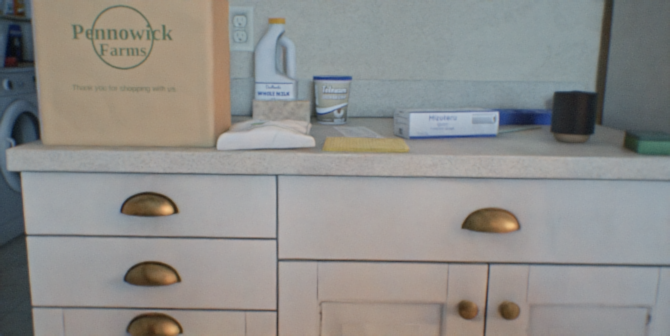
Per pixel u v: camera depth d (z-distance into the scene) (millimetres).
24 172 1070
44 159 1045
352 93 1631
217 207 1078
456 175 1041
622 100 1482
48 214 1084
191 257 1096
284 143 1066
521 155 1042
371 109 1639
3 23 3591
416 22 1617
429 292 1103
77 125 1090
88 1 1047
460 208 1072
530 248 1084
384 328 1119
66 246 1095
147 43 1059
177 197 1075
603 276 1093
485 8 1607
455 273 1095
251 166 1042
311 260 1104
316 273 1099
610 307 1112
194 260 1097
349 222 1080
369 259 1113
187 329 1123
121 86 1074
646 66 1372
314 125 1445
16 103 3496
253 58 1641
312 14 1616
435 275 1097
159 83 1072
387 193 1069
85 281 1108
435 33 1622
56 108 1084
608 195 1064
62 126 1090
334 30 1624
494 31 1618
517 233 1080
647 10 1371
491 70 1638
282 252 1092
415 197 1069
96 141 1094
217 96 1118
